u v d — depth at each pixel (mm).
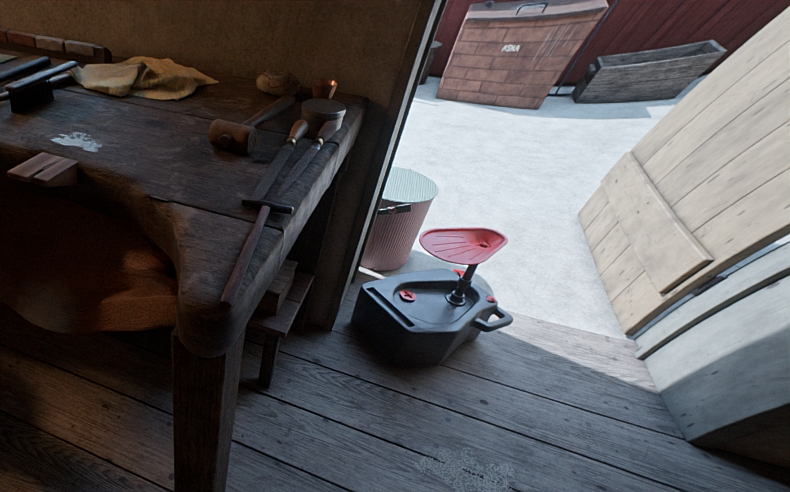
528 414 1453
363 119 1229
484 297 1604
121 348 1616
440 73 4141
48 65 1344
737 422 1339
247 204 756
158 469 1279
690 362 1490
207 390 722
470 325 1546
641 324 1677
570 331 1739
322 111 991
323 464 1304
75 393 1467
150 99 1150
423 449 1350
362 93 1207
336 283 1584
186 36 1313
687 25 3611
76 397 1455
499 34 3382
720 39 3623
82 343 1630
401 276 1683
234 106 1128
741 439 1376
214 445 811
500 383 1544
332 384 1521
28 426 1373
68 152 906
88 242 1014
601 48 3732
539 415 1452
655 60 3611
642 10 3604
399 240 1892
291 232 781
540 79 3436
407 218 1822
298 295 1433
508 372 1579
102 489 1234
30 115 1046
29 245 1053
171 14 1296
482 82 3563
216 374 688
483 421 1433
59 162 877
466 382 1543
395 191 1822
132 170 856
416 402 1476
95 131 988
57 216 1025
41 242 1050
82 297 1007
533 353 1649
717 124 1817
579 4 3329
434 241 1461
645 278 1725
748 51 1925
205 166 877
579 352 1659
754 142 1658
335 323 1740
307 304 1604
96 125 1013
